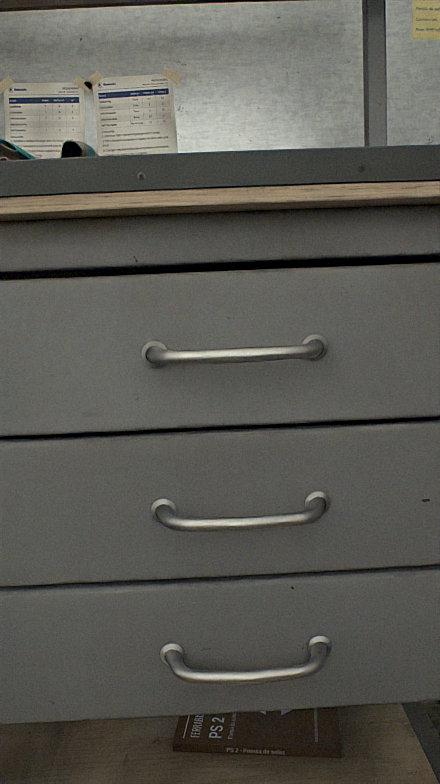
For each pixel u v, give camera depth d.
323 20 1.164
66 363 0.512
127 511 0.532
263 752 0.787
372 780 0.738
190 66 1.170
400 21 1.167
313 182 0.465
